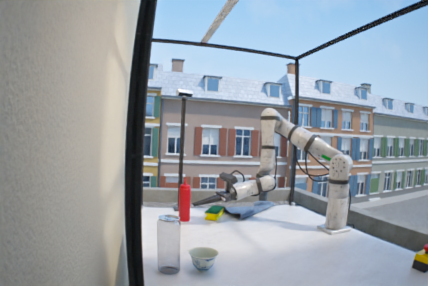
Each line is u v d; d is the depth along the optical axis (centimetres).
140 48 31.2
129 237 30.0
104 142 84.7
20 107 23.7
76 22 40.4
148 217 125.8
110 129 97.5
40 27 25.9
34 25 24.1
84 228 54.0
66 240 39.5
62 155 40.2
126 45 126.1
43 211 30.3
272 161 129.9
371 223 296.2
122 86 128.5
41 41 27.2
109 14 69.7
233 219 131.8
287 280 67.9
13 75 21.2
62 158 40.2
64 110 40.4
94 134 67.6
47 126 32.8
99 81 69.2
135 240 30.6
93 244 62.3
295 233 110.0
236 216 137.4
